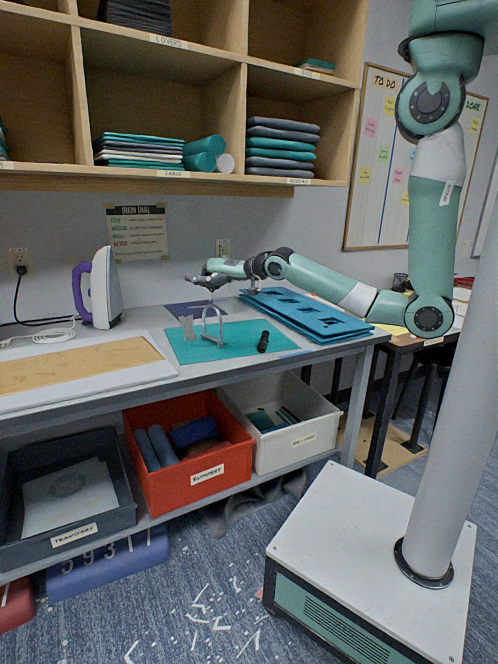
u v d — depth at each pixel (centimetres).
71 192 118.9
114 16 84.9
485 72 193.1
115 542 124.0
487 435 75.3
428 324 76.5
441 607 86.8
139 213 131.5
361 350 126.8
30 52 97.3
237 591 117.5
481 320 69.2
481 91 196.5
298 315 126.4
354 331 118.1
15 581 109.7
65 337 111.1
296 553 99.3
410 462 178.7
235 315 137.3
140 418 146.9
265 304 138.3
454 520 84.3
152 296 144.7
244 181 117.0
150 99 120.1
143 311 138.0
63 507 115.8
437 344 150.0
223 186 141.3
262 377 171.9
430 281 74.1
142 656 99.7
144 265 138.9
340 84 117.6
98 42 89.6
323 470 130.0
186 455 140.4
